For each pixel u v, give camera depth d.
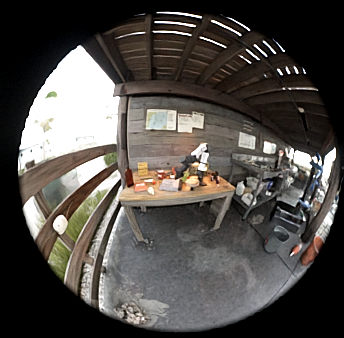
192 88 1.073
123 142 1.186
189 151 1.450
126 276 0.440
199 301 0.239
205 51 0.421
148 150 1.312
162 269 0.631
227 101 1.235
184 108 1.195
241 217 1.366
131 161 1.305
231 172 1.676
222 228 1.203
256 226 1.082
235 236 1.013
